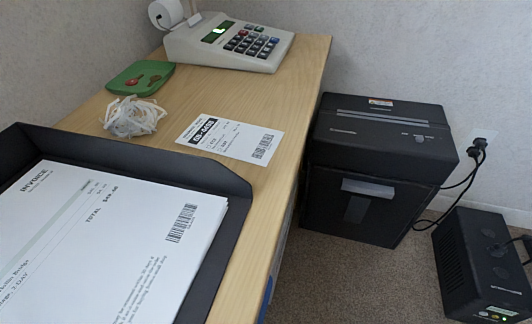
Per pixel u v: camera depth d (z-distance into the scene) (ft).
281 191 1.056
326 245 3.352
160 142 1.305
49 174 1.131
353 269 3.125
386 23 2.297
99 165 1.184
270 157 1.186
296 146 1.241
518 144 2.703
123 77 1.745
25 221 0.965
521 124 2.558
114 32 1.785
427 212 3.627
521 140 2.666
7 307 0.758
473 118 2.651
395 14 2.232
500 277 2.360
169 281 0.790
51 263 0.846
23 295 0.780
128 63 1.956
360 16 2.317
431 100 2.648
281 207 1.002
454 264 2.721
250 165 1.166
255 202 1.024
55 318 0.732
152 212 0.969
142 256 0.850
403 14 2.216
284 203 1.016
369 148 2.199
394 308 2.816
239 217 0.963
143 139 1.327
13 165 1.151
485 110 2.564
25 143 1.181
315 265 3.178
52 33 1.407
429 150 2.125
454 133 2.821
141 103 1.259
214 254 0.867
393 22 2.277
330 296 2.927
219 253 0.869
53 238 0.910
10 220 0.971
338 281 3.036
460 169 3.112
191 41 1.764
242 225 0.942
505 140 2.713
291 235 3.471
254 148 1.233
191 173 1.012
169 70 1.830
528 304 2.203
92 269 0.827
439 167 2.124
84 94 1.657
